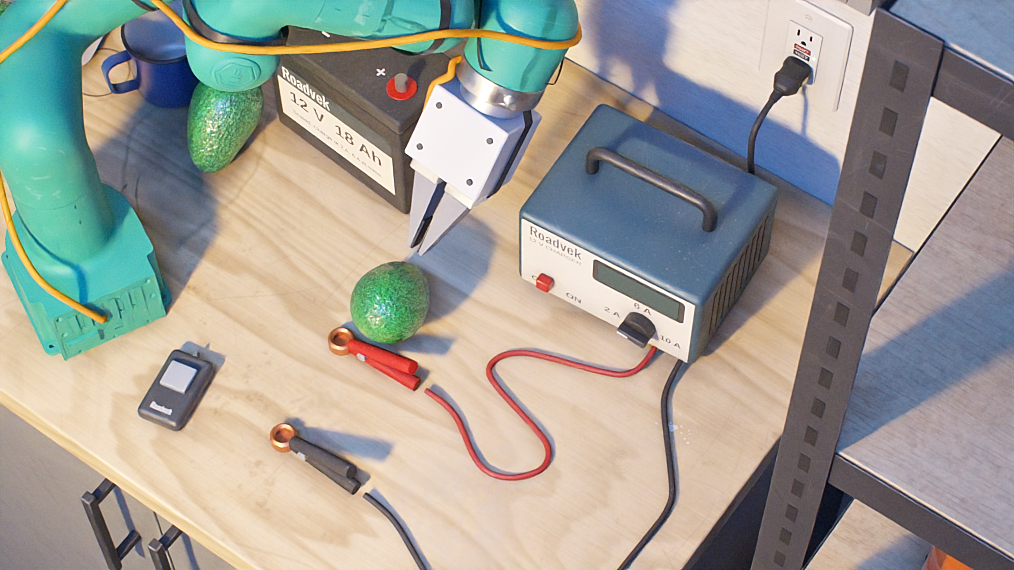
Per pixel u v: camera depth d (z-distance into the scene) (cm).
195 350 195.7
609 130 193.6
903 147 107.7
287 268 200.3
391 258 200.8
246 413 192.0
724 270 185.7
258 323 197.1
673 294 184.9
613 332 196.1
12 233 185.5
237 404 192.5
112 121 210.0
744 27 191.8
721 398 192.2
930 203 193.6
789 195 204.0
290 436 190.1
